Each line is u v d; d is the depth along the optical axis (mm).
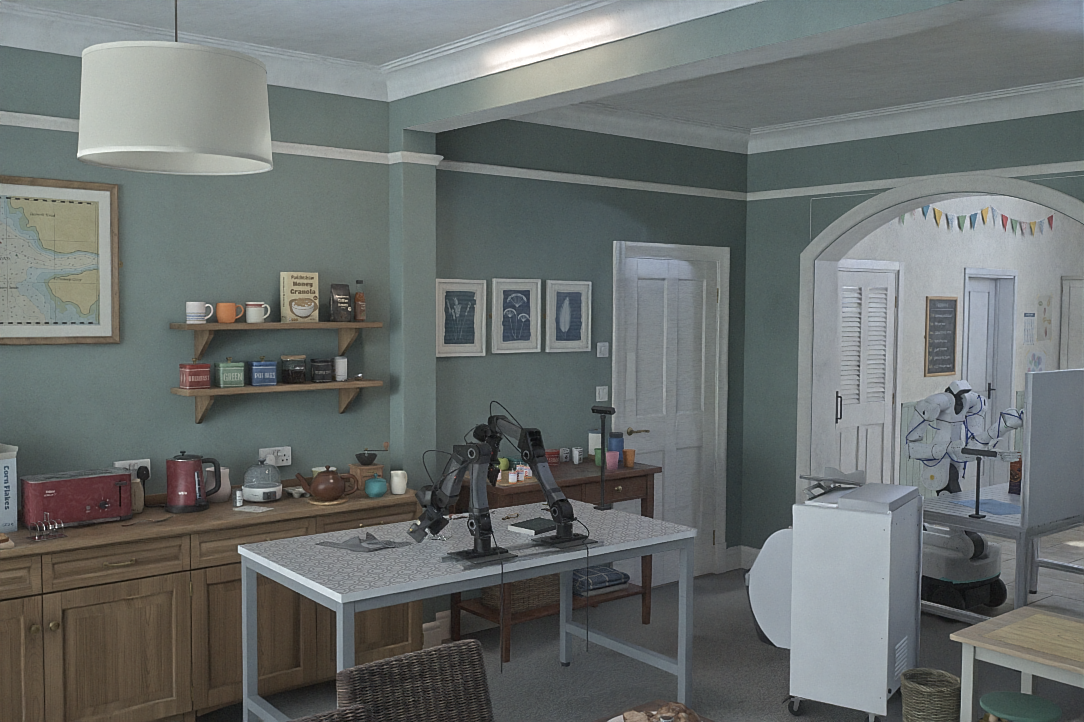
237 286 4766
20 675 3780
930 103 5835
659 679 4991
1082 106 5320
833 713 4589
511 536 4335
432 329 5307
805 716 4554
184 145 2431
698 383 6797
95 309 4367
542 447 4281
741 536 7123
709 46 3628
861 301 7905
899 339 8216
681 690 4525
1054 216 9823
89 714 3939
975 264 8941
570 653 5169
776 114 6264
